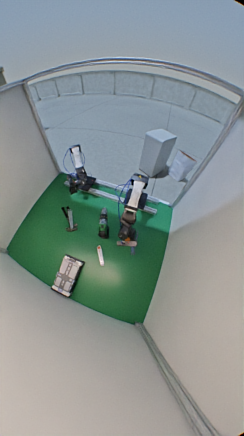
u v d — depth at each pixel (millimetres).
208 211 469
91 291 746
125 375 189
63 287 679
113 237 936
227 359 102
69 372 152
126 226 640
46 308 431
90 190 1096
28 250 854
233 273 227
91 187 1166
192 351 200
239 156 294
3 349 120
